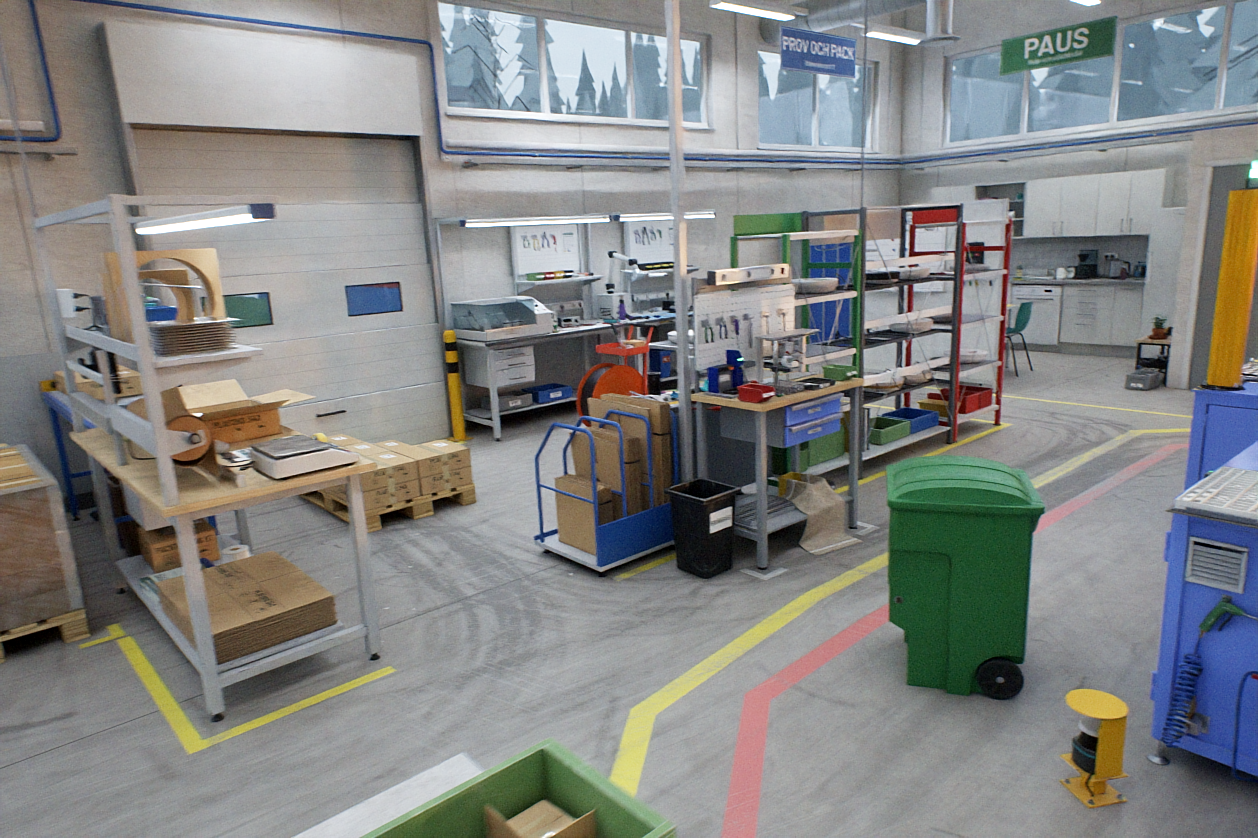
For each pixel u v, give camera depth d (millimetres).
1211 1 9366
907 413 6865
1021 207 11139
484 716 3205
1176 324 8174
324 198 6870
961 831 2494
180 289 3545
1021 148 11036
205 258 3427
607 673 3469
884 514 5167
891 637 3652
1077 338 10396
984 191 11428
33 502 3848
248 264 6516
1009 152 11158
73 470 6036
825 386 4554
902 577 3181
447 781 1691
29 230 5681
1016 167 11125
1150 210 9785
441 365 7631
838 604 3988
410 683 3472
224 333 3183
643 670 3478
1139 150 10047
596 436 4694
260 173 6525
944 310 6385
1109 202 10085
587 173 8637
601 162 8424
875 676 3348
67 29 5669
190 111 5984
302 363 6802
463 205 7759
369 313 7163
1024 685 3239
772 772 2796
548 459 6821
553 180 8374
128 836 2662
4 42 5468
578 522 4596
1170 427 6850
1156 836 2447
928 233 8700
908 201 12352
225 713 3326
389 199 7233
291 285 6704
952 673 3182
